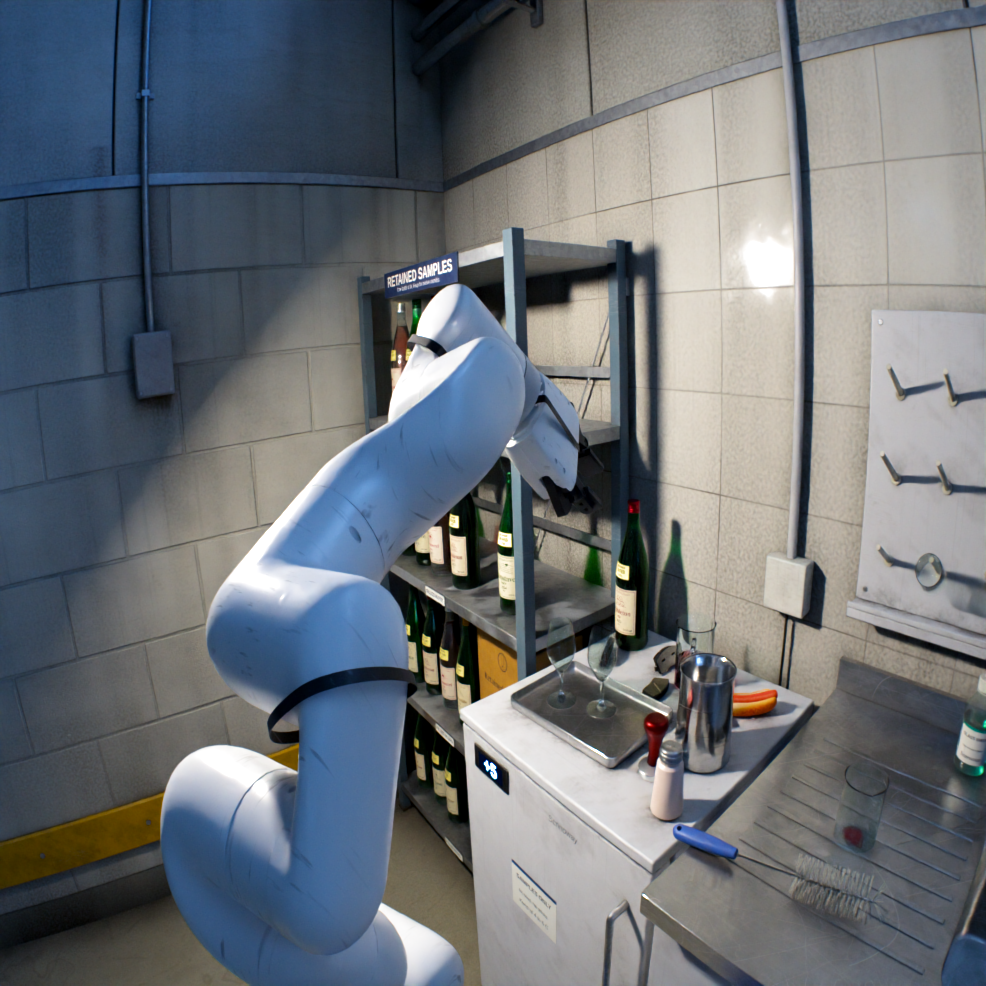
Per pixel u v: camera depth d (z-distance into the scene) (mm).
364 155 1924
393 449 438
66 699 1517
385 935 447
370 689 320
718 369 1302
